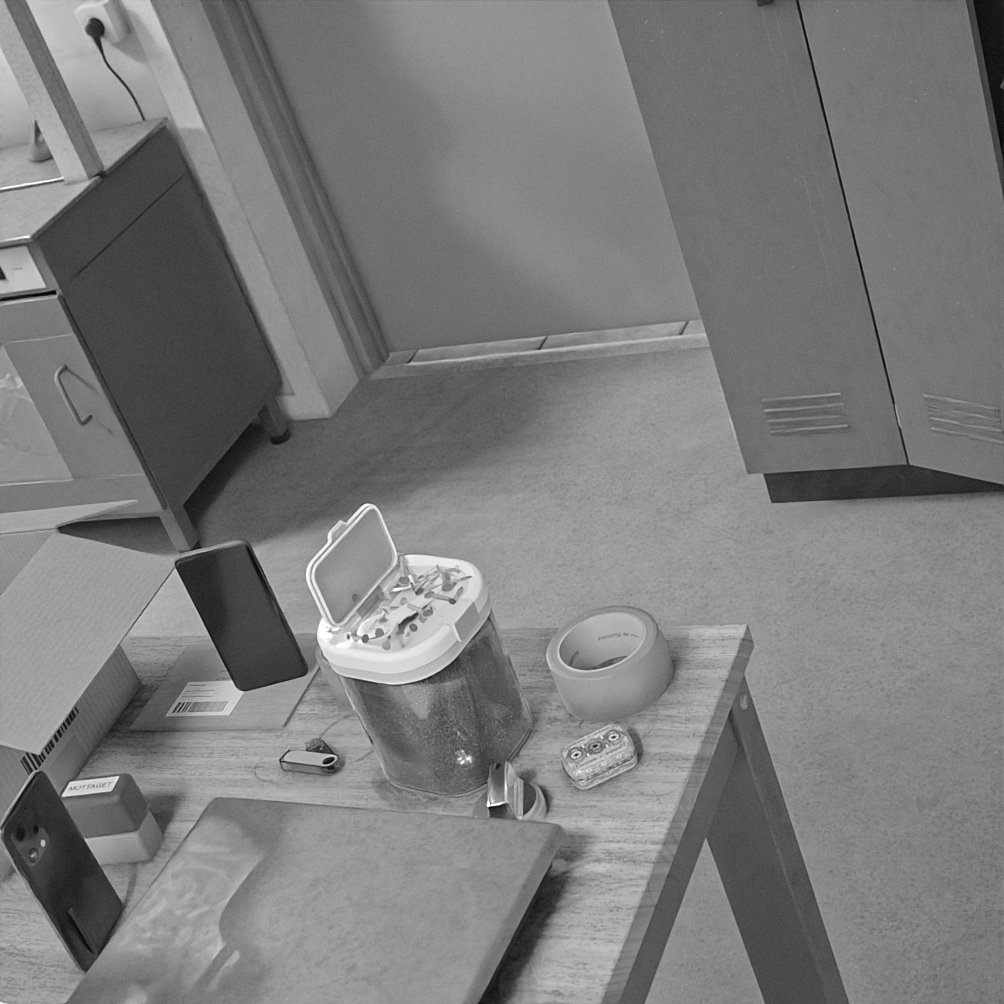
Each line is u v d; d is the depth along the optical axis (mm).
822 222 2865
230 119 3904
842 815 2578
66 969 1459
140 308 3703
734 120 2813
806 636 2947
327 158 4090
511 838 1349
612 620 1551
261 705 1682
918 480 3157
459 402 4049
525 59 3758
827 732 2736
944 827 2496
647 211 3873
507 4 3697
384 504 3768
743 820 1622
